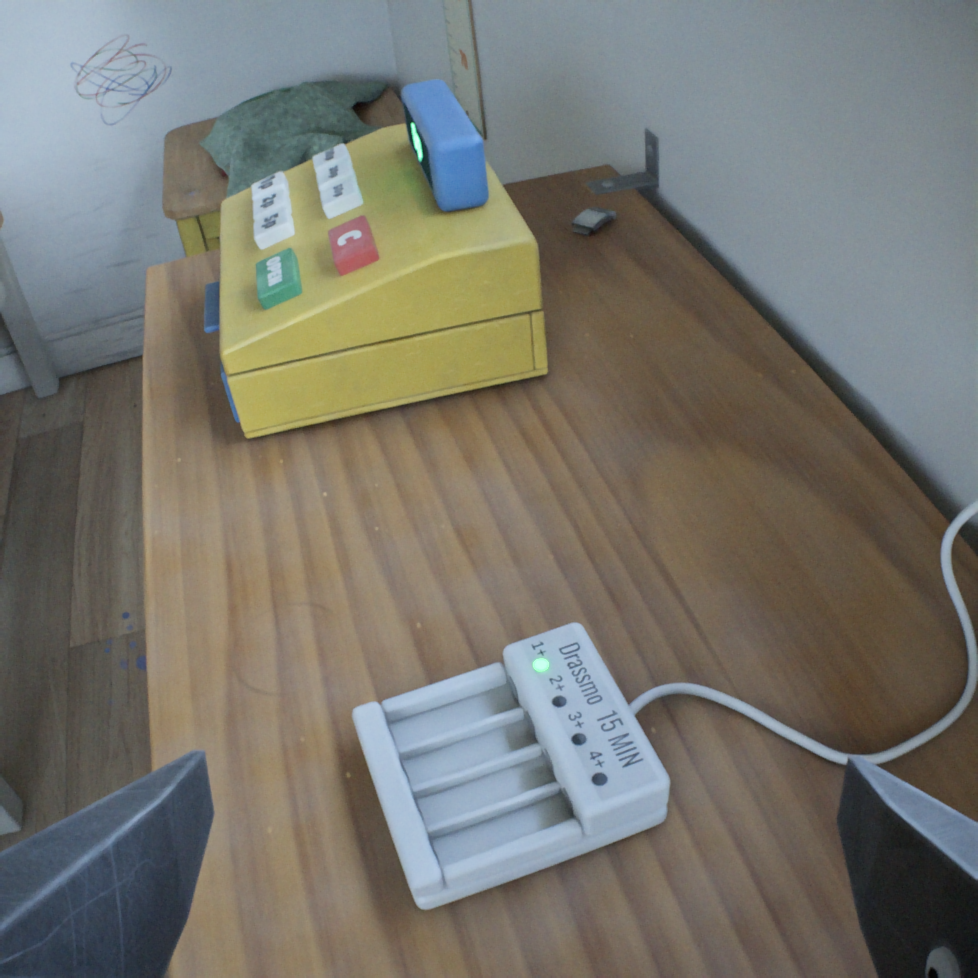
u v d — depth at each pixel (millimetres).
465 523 498
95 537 1692
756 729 388
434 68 1525
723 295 633
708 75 627
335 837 372
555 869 353
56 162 1819
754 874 340
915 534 457
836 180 516
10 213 1855
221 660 446
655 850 354
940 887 90
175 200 1530
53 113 1755
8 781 1312
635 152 800
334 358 540
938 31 389
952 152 410
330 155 637
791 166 560
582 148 931
